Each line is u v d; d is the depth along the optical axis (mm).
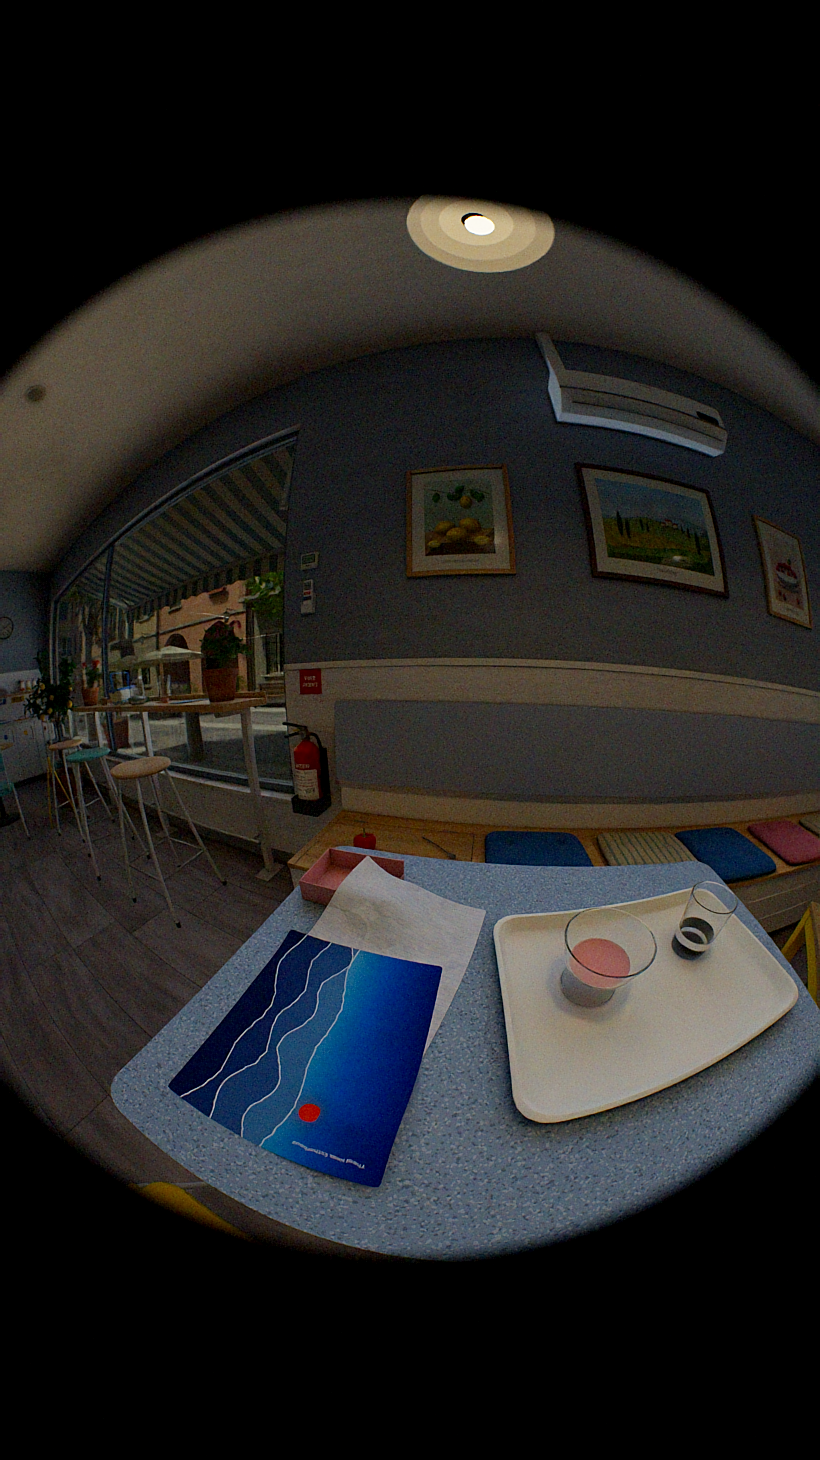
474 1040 205
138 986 621
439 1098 142
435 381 919
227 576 3127
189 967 806
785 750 770
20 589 1841
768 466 465
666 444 710
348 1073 167
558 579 1039
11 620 1812
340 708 1313
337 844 1118
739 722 859
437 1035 215
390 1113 121
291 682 1412
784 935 492
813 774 694
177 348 464
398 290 429
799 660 707
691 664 941
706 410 430
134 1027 446
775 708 808
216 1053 157
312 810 1351
